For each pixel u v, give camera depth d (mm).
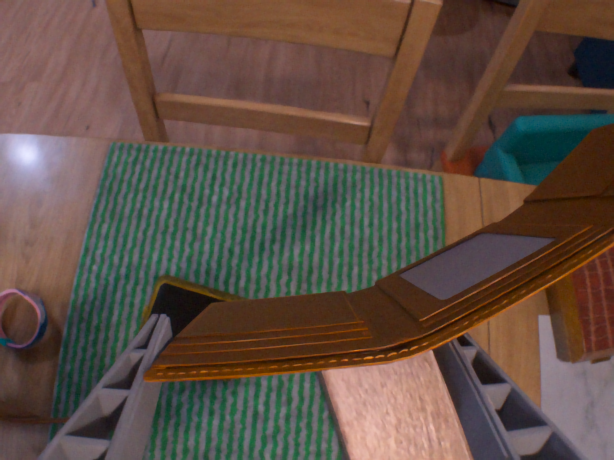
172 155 520
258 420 420
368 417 402
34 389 413
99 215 485
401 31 499
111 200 493
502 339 471
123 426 83
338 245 494
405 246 499
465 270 128
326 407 430
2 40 1515
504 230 148
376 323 119
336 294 165
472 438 93
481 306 99
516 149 723
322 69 1535
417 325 106
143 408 94
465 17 1713
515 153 738
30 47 1504
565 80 1640
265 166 523
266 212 502
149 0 488
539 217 143
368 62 1565
